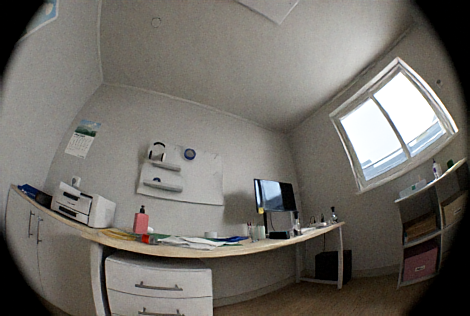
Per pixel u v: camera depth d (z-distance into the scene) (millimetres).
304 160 1886
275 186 1340
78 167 749
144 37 871
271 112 1883
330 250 1102
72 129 808
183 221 1038
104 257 441
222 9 744
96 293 161
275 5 649
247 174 1566
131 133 1153
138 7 573
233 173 1489
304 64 1184
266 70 1311
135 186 979
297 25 815
